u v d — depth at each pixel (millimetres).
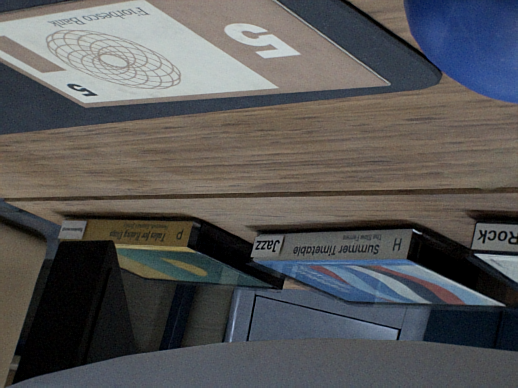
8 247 715
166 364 62
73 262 92
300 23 316
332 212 507
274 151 443
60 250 93
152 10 333
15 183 608
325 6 304
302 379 59
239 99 389
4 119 486
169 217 596
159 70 379
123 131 468
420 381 58
